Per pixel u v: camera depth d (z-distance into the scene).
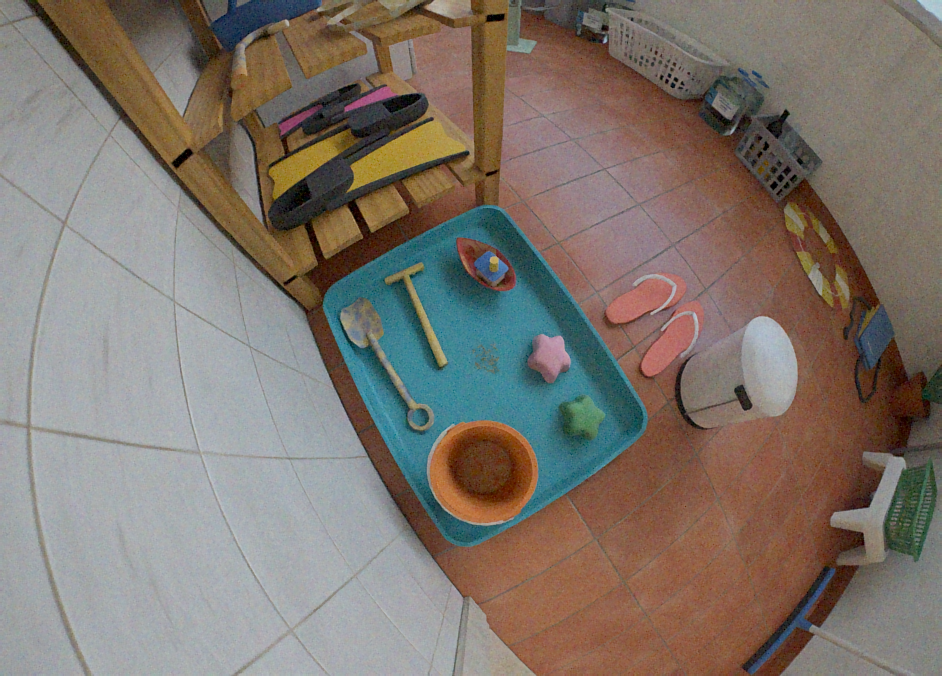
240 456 0.231
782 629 0.376
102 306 0.111
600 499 0.581
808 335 0.681
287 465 0.307
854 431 0.573
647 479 0.589
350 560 0.296
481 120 0.506
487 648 0.393
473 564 0.543
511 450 0.556
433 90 0.949
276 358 0.428
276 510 0.236
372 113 0.642
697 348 0.670
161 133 0.181
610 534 0.557
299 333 0.588
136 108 0.131
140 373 0.140
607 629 0.480
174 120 0.186
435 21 0.280
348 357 0.621
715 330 0.684
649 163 0.843
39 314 0.052
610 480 0.592
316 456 0.392
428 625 0.323
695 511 0.559
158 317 0.182
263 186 0.648
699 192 0.818
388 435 0.584
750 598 0.457
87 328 0.092
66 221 0.074
